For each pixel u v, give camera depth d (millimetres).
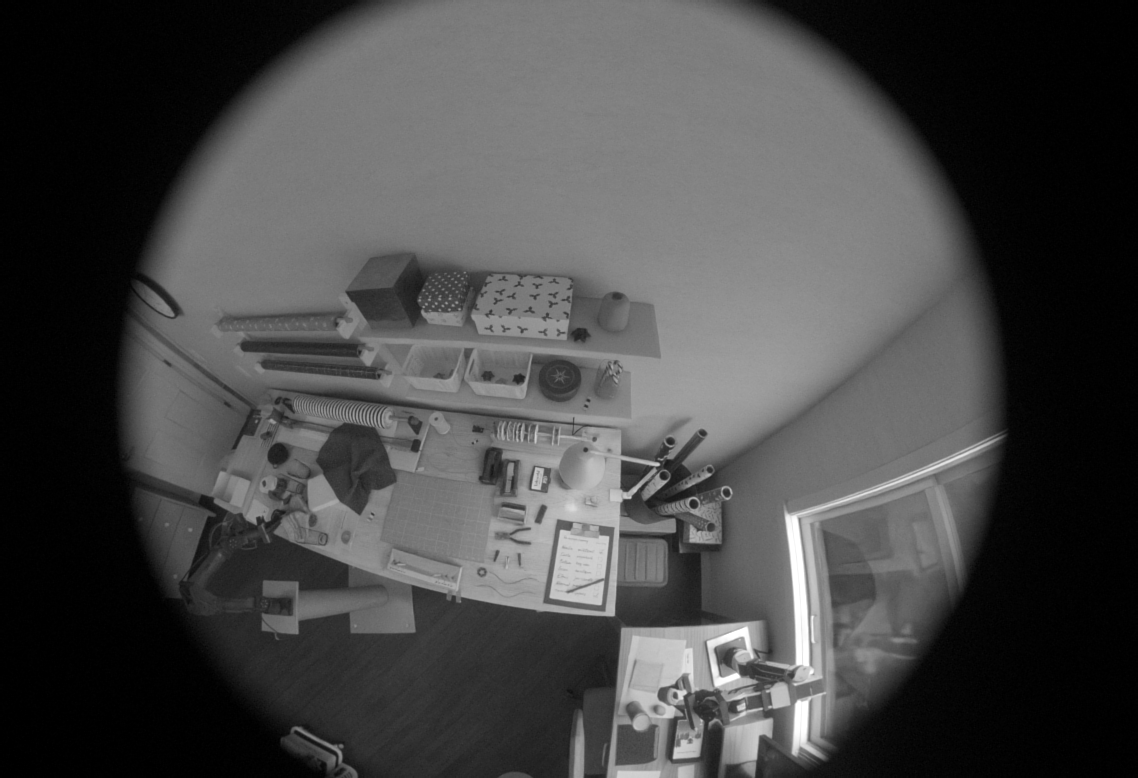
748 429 1194
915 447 513
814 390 879
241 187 399
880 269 444
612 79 297
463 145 398
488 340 607
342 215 506
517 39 254
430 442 1210
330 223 520
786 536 977
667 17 210
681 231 505
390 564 916
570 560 975
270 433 1175
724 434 1261
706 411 1096
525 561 973
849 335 632
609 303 570
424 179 451
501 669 1372
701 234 502
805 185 364
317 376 1191
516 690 1306
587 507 1081
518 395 844
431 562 934
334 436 1160
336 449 1145
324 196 460
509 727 1176
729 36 213
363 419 1112
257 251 565
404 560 929
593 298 683
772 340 714
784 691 510
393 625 1451
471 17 224
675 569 1699
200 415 1664
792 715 603
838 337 649
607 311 581
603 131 368
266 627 738
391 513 1038
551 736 1153
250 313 799
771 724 639
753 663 701
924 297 452
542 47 264
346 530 987
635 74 286
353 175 429
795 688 502
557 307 573
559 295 594
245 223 483
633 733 734
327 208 486
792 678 556
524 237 560
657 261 574
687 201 450
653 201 462
